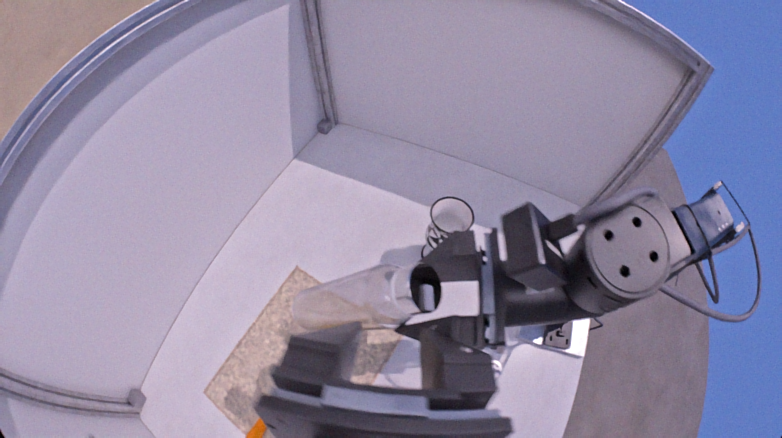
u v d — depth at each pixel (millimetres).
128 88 256
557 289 169
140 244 373
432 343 134
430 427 72
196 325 497
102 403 227
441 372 103
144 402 352
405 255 621
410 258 617
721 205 158
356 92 760
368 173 765
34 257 136
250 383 436
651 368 922
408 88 676
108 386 273
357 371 469
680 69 271
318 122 851
